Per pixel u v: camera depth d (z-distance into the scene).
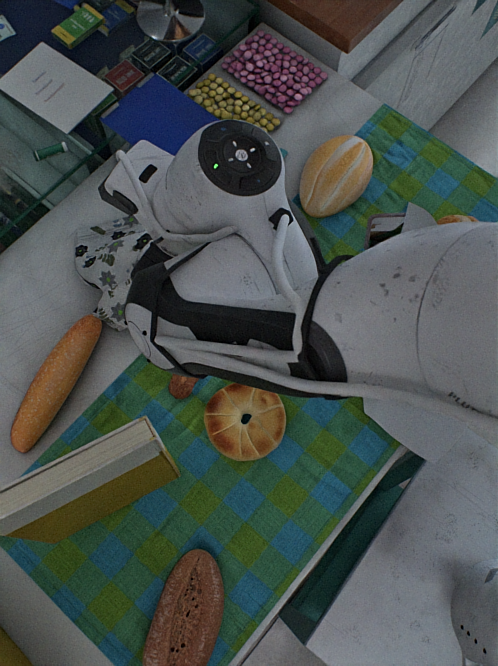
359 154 0.933
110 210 0.943
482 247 0.327
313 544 0.784
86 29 1.008
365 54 1.117
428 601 0.865
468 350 0.314
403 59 1.299
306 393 0.409
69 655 0.739
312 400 0.846
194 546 0.781
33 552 0.776
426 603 0.864
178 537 0.785
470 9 1.447
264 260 0.540
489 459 0.932
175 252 0.647
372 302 0.365
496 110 2.059
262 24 1.069
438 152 0.984
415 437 0.832
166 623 0.712
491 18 1.645
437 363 0.334
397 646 0.846
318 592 1.352
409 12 1.155
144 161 0.640
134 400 0.843
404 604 0.864
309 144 0.987
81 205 0.945
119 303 0.844
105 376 0.855
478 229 0.346
